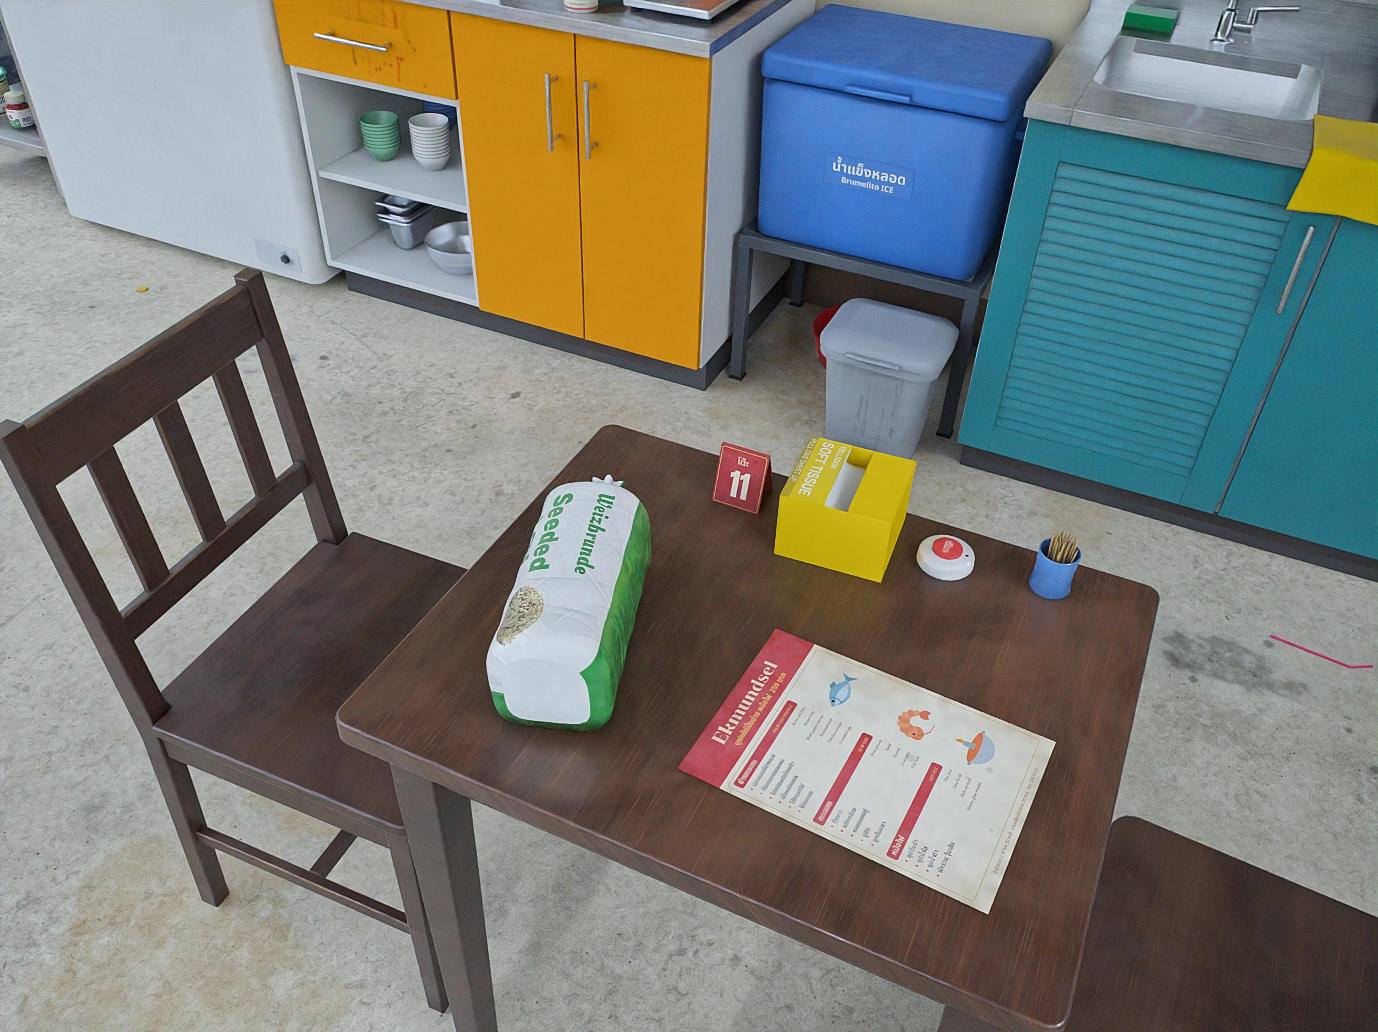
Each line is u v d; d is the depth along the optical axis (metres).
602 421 2.782
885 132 2.414
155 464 2.597
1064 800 1.044
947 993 0.910
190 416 2.744
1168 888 1.320
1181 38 2.385
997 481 2.647
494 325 3.074
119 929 1.723
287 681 1.519
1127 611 1.238
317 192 3.001
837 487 1.282
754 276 2.955
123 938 1.712
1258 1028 1.195
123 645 1.395
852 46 2.466
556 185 2.642
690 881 0.978
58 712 2.039
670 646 1.177
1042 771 1.066
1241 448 2.319
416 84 2.646
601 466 1.408
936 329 2.485
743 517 1.341
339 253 3.144
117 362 1.331
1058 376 2.383
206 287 3.224
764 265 3.003
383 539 2.424
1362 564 2.407
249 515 1.567
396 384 2.878
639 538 1.168
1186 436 2.344
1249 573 2.427
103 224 3.409
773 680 1.144
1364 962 1.256
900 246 2.555
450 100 2.655
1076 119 2.054
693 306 2.673
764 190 2.621
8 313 3.083
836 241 2.615
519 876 1.814
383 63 2.652
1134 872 1.335
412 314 3.145
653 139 2.465
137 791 1.915
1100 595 1.257
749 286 2.786
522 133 2.600
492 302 2.935
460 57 2.554
